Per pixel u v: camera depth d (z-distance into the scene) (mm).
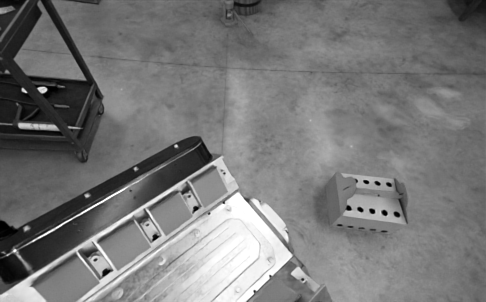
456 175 2050
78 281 598
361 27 2954
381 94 2452
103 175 1887
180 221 687
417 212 1879
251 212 742
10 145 1789
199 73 2475
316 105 2348
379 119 2298
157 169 653
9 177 1851
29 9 1359
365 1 3204
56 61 2424
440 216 1876
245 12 2952
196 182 697
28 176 1860
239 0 2865
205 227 704
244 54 2650
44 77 1926
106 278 623
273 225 730
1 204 1758
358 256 1701
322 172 1996
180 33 2750
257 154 2047
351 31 2914
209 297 619
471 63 2704
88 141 2023
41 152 1956
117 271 631
